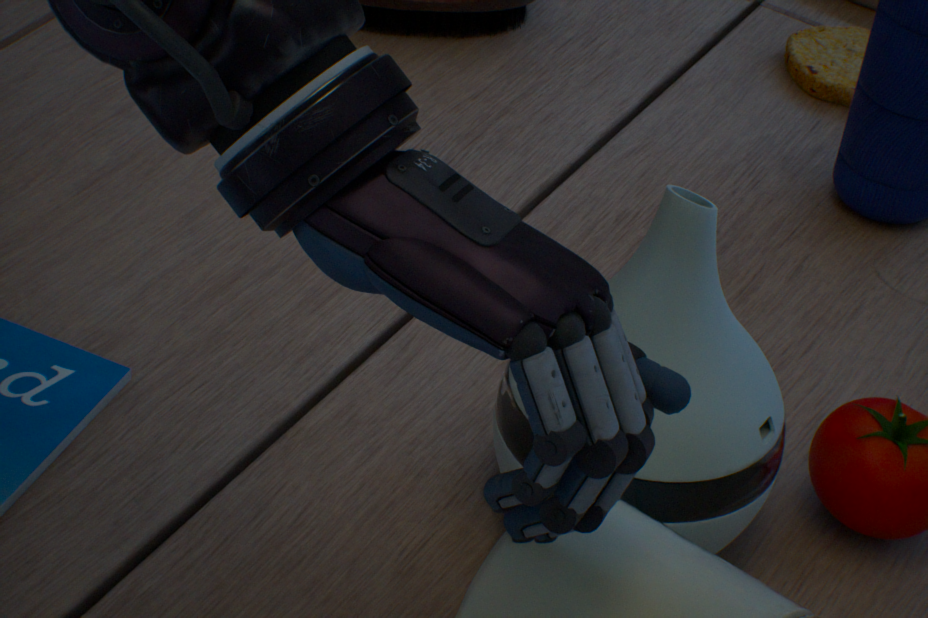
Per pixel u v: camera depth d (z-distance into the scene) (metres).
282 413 0.954
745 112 1.193
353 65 0.703
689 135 1.168
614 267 1.068
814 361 1.032
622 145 1.152
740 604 0.766
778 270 1.085
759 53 1.243
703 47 1.246
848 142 1.117
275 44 0.686
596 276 0.727
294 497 0.914
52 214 1.041
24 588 0.855
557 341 0.699
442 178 0.715
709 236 0.852
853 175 1.117
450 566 0.896
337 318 1.009
